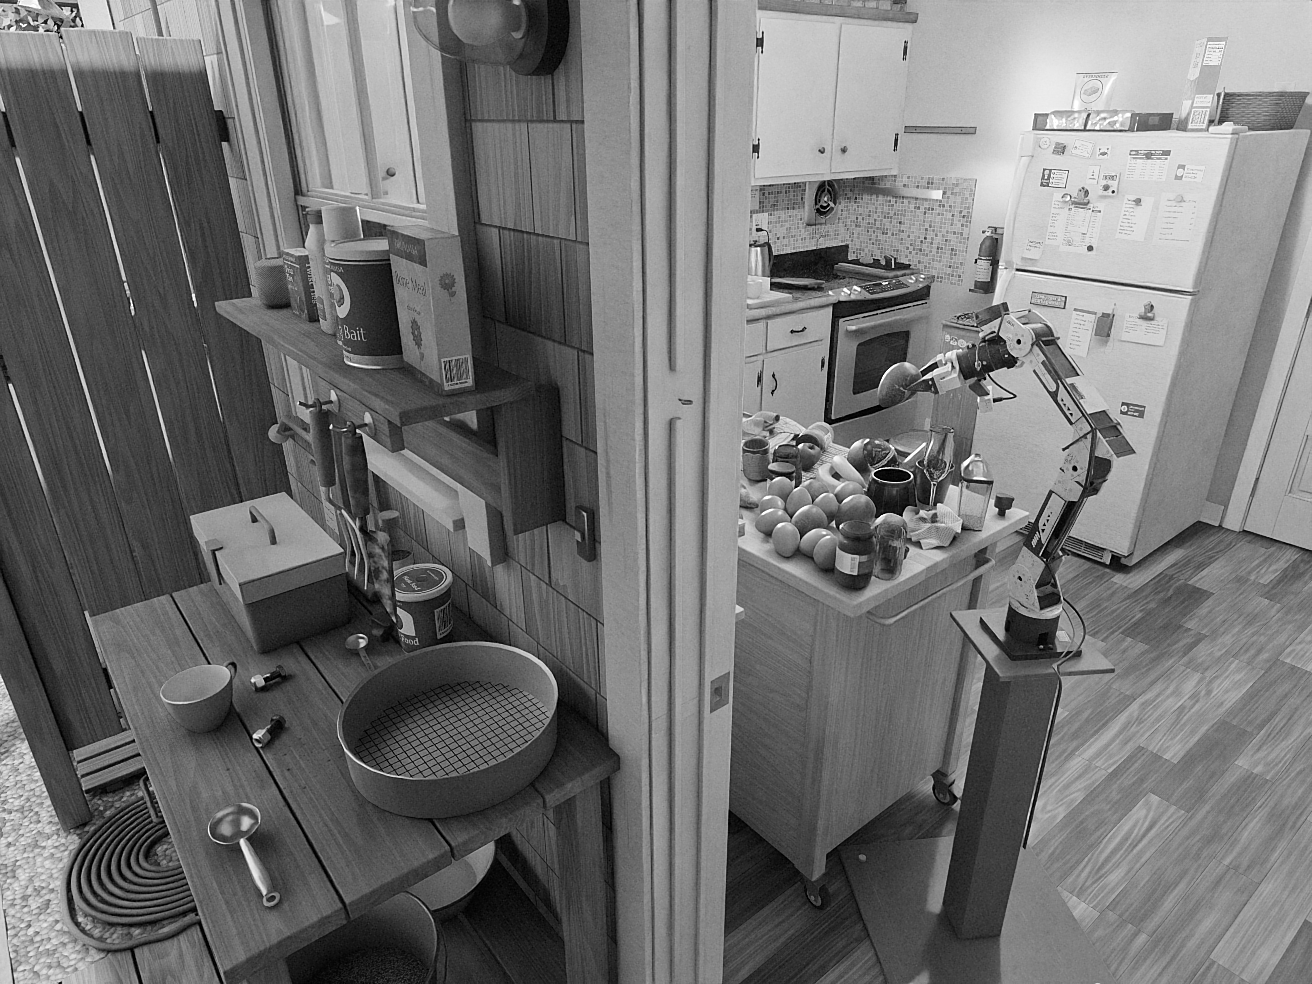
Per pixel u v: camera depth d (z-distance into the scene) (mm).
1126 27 3696
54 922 2046
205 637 1577
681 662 1193
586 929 1384
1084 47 3845
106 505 2129
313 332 1377
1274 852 2208
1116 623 3190
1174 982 1882
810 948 1964
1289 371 3565
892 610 1878
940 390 1606
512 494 1171
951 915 2004
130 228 1978
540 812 1211
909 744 2150
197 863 1102
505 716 1361
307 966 1463
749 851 2221
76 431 2038
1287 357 3544
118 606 2221
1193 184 2921
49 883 2151
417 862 1102
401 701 1396
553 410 1169
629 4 841
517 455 1155
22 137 1806
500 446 1149
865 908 2047
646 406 1020
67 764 2247
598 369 1050
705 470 1109
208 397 2199
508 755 1278
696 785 1330
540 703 1389
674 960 1436
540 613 1404
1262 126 3107
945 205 4571
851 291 4345
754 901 2081
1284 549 3713
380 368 1179
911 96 4563
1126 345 3231
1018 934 1980
